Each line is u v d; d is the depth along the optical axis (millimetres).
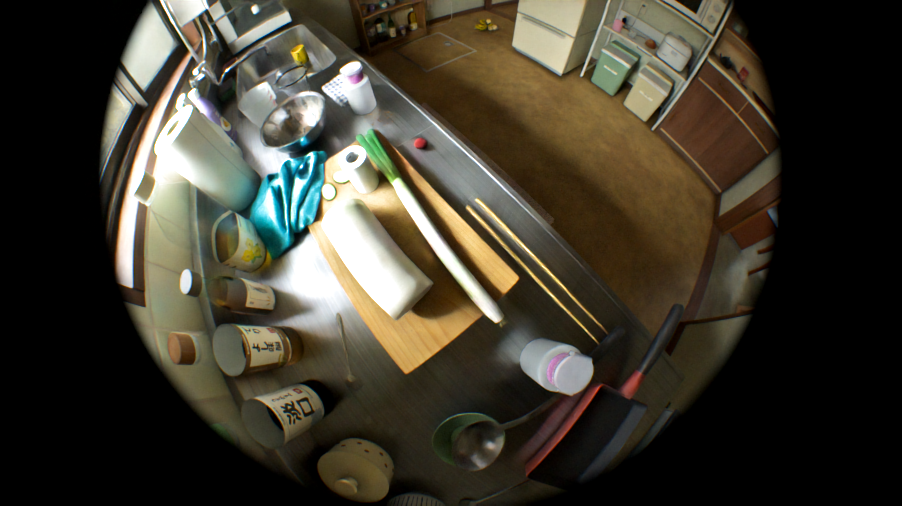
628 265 1005
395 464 168
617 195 1235
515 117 1590
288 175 394
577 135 1494
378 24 1958
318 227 353
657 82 1316
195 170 265
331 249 333
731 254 870
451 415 218
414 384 246
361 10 1754
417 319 280
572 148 1435
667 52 1058
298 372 243
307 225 378
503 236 359
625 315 269
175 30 468
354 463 127
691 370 430
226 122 474
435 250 316
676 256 976
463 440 183
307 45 1053
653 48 1231
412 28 2232
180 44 518
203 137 267
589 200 1232
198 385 109
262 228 346
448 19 2561
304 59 1024
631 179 1289
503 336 279
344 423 204
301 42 1032
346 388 238
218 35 854
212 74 494
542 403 216
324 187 389
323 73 632
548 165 1370
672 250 1001
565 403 210
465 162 435
